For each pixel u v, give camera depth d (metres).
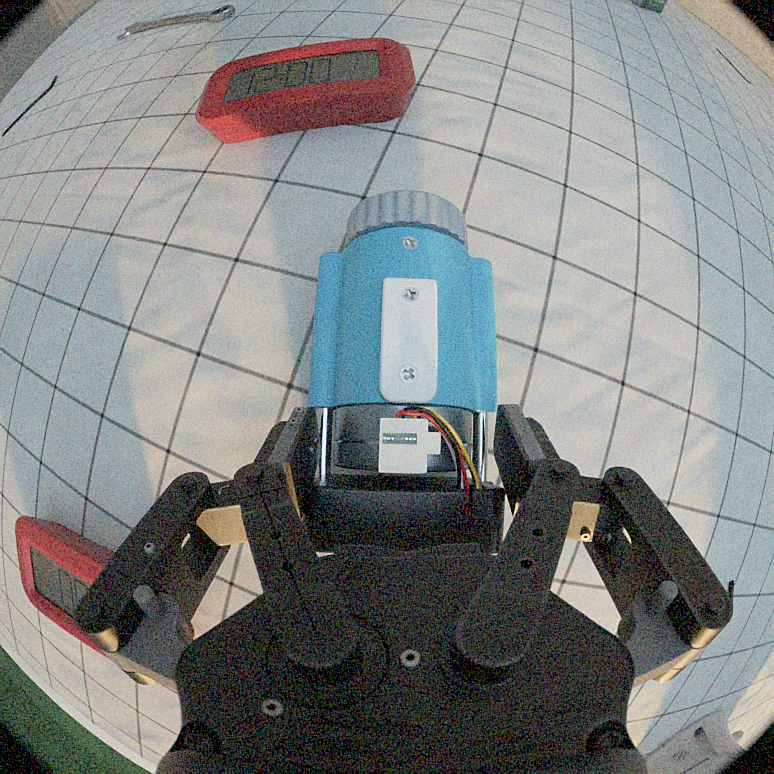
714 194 0.198
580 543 0.172
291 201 0.199
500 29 0.222
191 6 0.250
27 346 0.195
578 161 0.200
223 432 0.184
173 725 0.158
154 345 0.191
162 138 0.212
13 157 0.231
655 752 0.135
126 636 0.054
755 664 0.143
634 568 0.072
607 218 0.195
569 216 0.195
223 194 0.202
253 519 0.078
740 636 0.152
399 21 0.224
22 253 0.206
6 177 0.226
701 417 0.178
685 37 0.241
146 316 0.193
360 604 0.065
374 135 0.204
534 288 0.190
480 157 0.201
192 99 0.217
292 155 0.204
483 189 0.198
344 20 0.226
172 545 0.078
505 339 0.186
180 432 0.184
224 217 0.199
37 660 0.160
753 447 0.174
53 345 0.194
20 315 0.198
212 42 0.230
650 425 0.179
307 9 0.232
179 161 0.207
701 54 0.235
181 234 0.199
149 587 0.063
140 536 0.076
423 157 0.201
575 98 0.209
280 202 0.199
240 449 0.183
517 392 0.183
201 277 0.195
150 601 0.061
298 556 0.069
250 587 0.173
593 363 0.184
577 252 0.192
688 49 0.234
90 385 0.189
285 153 0.204
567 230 0.194
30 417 0.188
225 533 0.099
